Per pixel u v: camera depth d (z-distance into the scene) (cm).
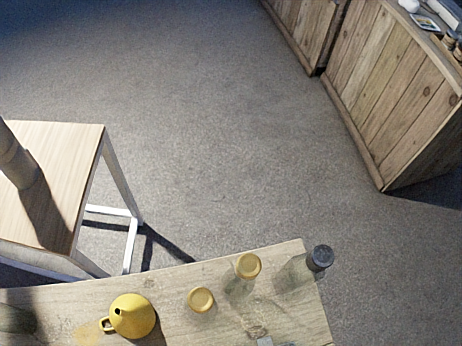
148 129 185.1
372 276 150.0
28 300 52.9
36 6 260.3
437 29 119.2
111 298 55.7
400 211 169.7
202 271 59.9
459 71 101.5
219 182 171.3
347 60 179.7
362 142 182.8
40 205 75.1
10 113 186.6
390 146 158.3
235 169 175.8
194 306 36.8
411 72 127.7
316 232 160.8
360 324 137.2
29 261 140.5
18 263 126.6
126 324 49.6
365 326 136.7
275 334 54.6
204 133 186.1
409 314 139.2
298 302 57.8
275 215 164.2
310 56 209.4
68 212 75.0
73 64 211.4
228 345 53.1
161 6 253.2
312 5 185.9
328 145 188.4
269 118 194.9
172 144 181.0
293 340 54.0
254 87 207.2
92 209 144.3
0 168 65.9
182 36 230.7
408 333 133.8
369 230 162.8
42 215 73.8
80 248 147.6
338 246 157.6
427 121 125.3
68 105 191.5
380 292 145.7
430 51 108.5
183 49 222.6
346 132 194.8
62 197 76.9
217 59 218.8
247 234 158.3
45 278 137.5
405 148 145.8
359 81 173.4
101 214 157.5
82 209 78.7
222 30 237.5
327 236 160.0
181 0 259.7
